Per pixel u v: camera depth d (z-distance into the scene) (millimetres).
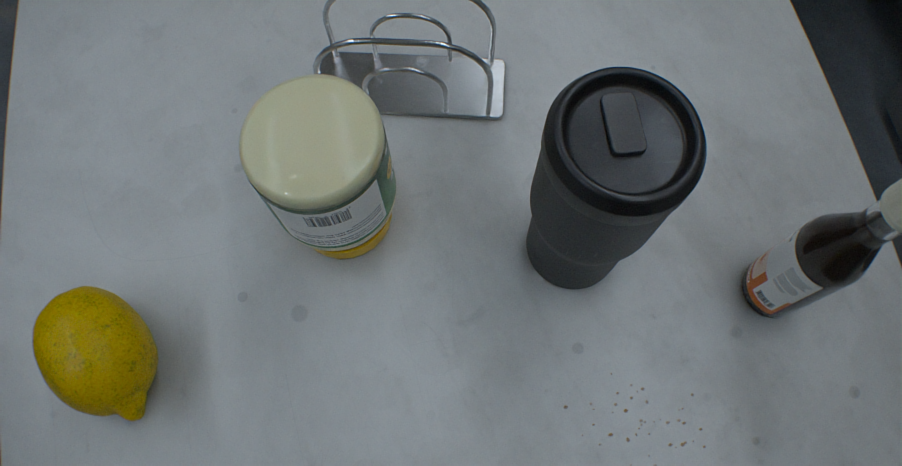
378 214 410
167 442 431
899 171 1311
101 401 387
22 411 435
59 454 426
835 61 1393
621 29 534
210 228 478
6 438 429
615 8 540
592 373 447
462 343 453
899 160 1319
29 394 439
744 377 446
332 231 392
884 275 469
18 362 446
